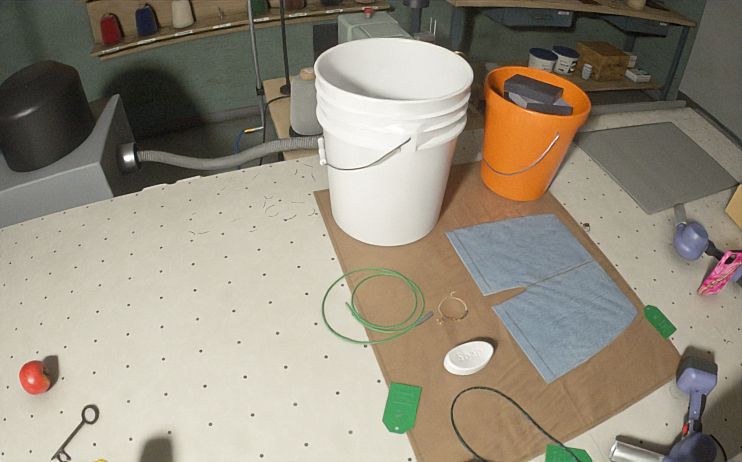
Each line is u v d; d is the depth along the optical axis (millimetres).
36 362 659
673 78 3163
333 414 699
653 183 1175
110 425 649
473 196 1101
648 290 892
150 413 676
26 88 957
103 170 1119
